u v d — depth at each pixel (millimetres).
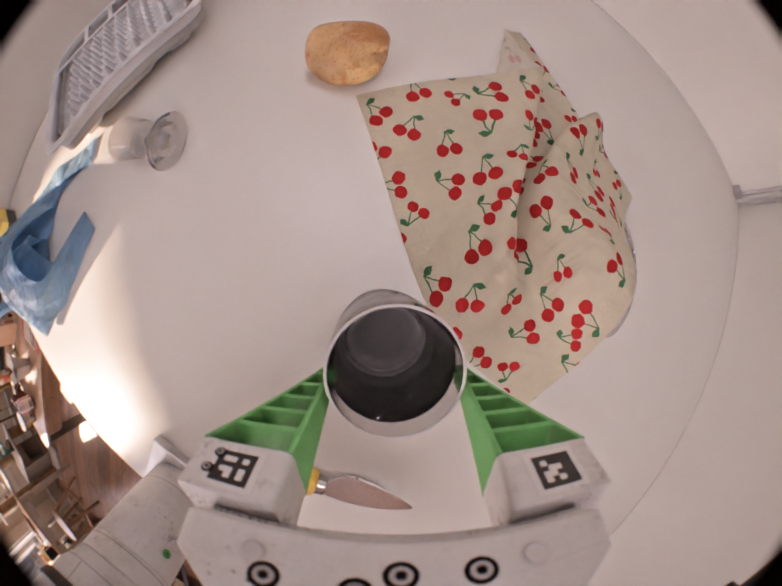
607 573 253
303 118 242
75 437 827
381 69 246
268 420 102
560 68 267
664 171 292
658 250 293
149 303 234
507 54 249
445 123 255
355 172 250
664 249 295
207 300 242
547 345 255
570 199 219
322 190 248
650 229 290
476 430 101
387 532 272
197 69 222
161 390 239
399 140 251
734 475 147
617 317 200
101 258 222
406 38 246
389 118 249
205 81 225
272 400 107
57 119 138
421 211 257
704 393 327
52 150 134
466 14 251
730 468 166
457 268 258
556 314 243
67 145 160
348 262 254
